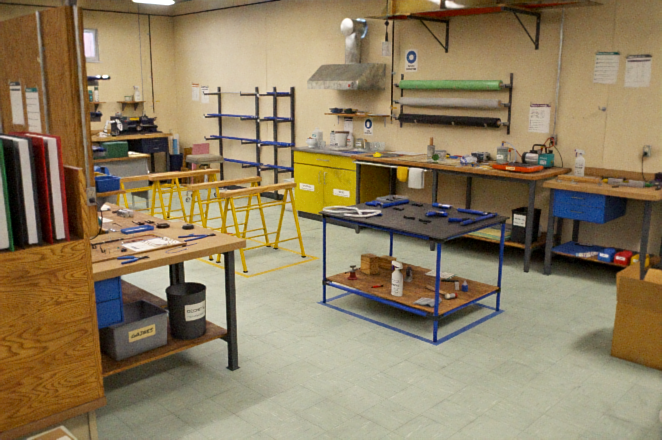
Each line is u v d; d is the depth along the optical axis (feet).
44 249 5.414
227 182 20.128
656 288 11.657
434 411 10.430
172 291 11.945
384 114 23.946
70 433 5.403
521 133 20.146
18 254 5.260
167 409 10.472
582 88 18.481
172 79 34.504
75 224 5.757
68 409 5.803
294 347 12.999
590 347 12.963
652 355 11.924
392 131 24.022
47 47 11.535
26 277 5.338
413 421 10.118
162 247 10.780
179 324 11.528
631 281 11.979
